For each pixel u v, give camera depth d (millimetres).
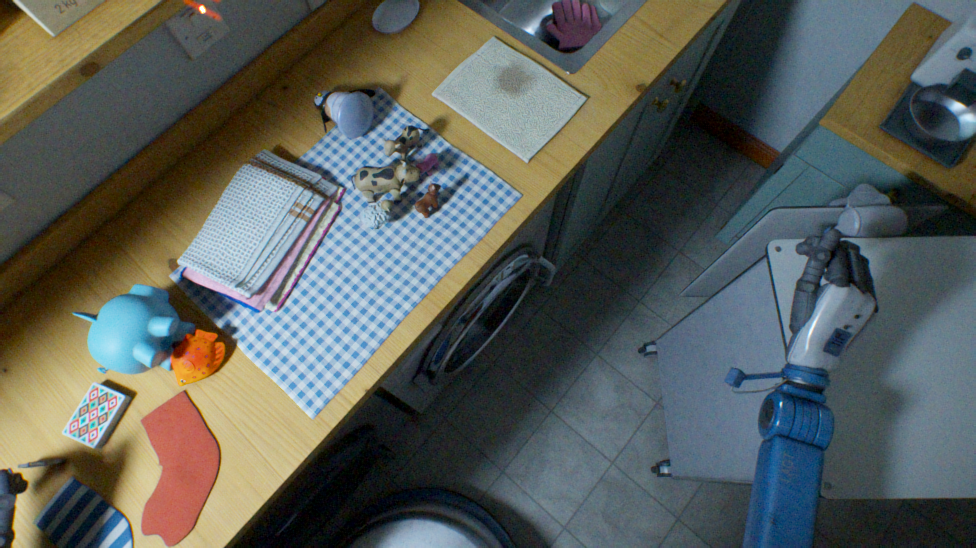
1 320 935
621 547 1605
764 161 2003
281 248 927
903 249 974
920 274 958
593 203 1535
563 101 1060
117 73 858
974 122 1146
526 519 1636
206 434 861
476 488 1668
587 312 1851
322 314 927
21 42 591
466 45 1118
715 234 1939
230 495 833
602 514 1636
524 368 1790
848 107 1214
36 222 910
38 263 938
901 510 1625
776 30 1610
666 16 1134
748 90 1838
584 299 1867
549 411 1742
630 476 1671
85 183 935
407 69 1100
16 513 830
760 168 2027
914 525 1610
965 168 1157
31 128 809
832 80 1608
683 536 1612
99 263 968
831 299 758
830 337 771
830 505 1633
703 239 1934
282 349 908
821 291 771
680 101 1577
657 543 1607
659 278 1887
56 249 948
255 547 1034
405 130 980
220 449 856
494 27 1132
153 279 955
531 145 1028
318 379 889
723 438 1224
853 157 1270
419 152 1032
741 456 1136
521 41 1116
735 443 1164
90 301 944
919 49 1265
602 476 1673
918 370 901
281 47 1054
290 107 1074
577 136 1039
